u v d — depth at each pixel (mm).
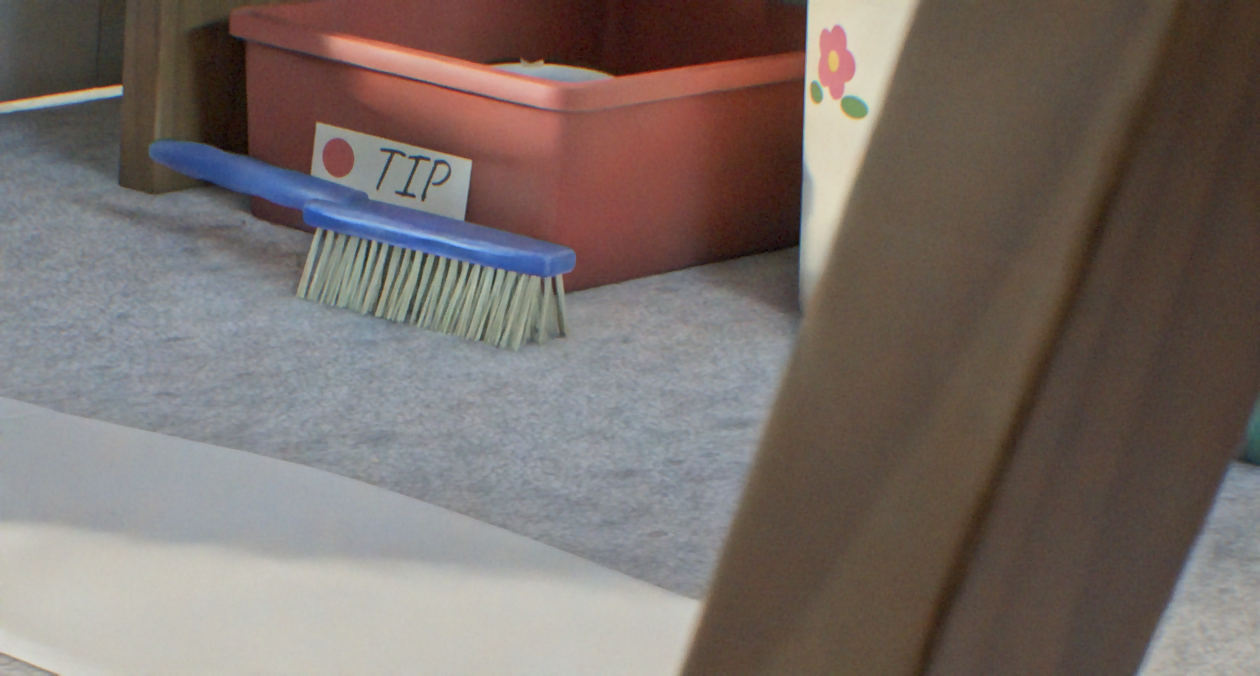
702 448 1721
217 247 2044
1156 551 304
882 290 273
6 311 1875
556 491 1637
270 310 1916
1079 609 298
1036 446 273
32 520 1522
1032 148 262
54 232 2051
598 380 1826
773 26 2238
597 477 1663
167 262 2002
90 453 1623
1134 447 288
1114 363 276
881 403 276
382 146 2026
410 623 1432
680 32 2287
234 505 1567
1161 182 264
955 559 276
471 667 1389
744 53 2257
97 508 1547
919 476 276
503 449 1696
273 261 2021
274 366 1809
